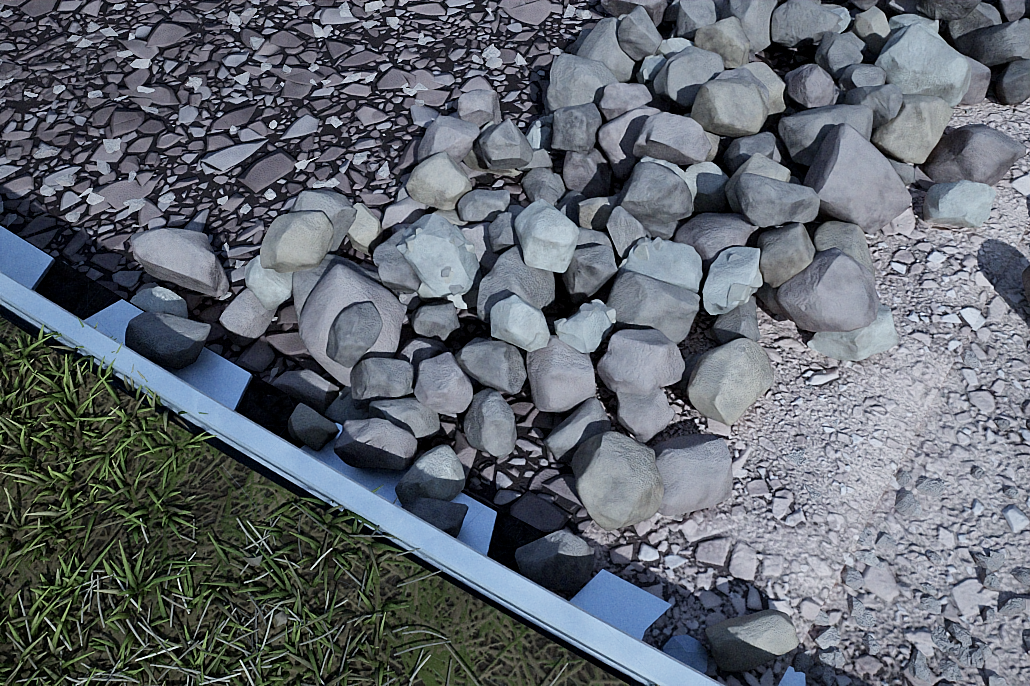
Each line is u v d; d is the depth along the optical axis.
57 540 0.337
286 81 0.692
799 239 0.453
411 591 0.330
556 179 0.586
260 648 0.318
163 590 0.331
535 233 0.458
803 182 0.564
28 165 0.639
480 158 0.593
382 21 0.739
